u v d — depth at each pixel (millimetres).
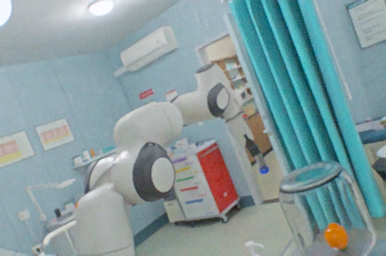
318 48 2420
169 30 4638
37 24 3427
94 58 5285
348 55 3556
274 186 5151
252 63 2775
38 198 4192
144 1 3986
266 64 2685
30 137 4304
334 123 2529
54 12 3309
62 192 4419
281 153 3161
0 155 4003
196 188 4470
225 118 1175
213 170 4525
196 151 4352
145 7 4202
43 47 4164
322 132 2567
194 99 1073
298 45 2438
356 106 3643
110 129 5169
